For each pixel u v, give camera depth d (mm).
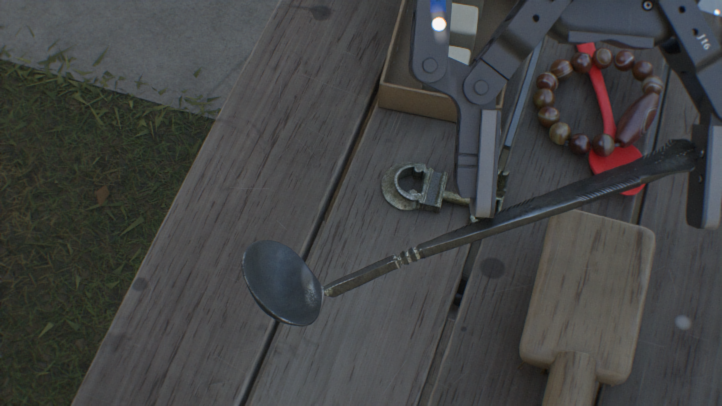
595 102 761
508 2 805
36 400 1291
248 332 649
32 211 1439
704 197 419
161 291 661
